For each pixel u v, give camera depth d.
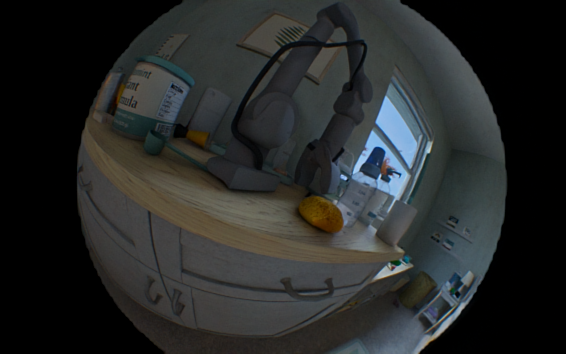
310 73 0.443
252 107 0.127
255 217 0.112
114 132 0.059
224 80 0.385
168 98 0.109
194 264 0.116
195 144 0.252
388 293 1.022
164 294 0.115
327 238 0.139
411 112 0.800
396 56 0.476
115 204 0.064
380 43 0.426
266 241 0.099
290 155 0.557
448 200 1.055
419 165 0.962
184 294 0.123
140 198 0.061
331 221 0.147
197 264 0.117
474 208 0.571
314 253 0.118
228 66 0.365
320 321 0.574
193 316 0.158
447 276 0.583
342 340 0.407
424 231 1.285
